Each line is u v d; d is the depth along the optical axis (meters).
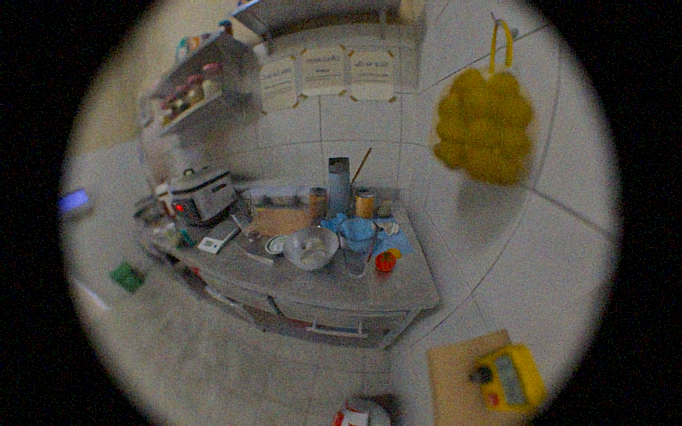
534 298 0.089
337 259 0.443
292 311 0.372
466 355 0.113
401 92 0.548
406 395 0.335
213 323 0.804
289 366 0.649
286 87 0.586
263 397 0.437
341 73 0.534
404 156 0.705
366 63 0.493
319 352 0.755
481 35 0.107
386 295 0.327
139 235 0.854
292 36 0.431
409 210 0.789
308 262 0.430
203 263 0.393
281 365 0.647
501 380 0.051
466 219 0.300
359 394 0.502
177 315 0.741
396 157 0.715
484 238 0.229
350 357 0.723
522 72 0.075
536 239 0.106
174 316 0.721
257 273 0.387
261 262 0.426
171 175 0.961
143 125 0.635
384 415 0.247
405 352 0.508
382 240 0.509
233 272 0.379
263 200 0.774
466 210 0.301
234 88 0.583
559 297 0.054
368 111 0.621
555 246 0.075
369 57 0.474
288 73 0.545
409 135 0.648
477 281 0.229
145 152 0.847
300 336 0.709
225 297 0.567
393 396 0.437
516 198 0.149
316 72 0.539
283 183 0.870
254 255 0.420
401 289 0.337
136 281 0.768
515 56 0.072
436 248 0.453
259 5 0.222
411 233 0.534
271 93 0.604
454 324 0.264
